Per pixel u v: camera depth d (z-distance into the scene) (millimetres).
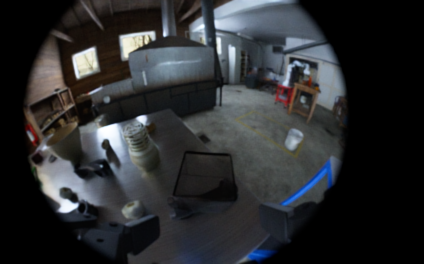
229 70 5009
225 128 1821
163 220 146
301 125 1524
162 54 1544
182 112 2207
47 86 1217
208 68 2051
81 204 115
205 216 150
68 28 1284
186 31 3119
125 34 2560
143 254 76
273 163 1010
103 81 2931
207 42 2094
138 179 235
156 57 1526
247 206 150
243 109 2432
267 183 813
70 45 1694
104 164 240
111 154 315
